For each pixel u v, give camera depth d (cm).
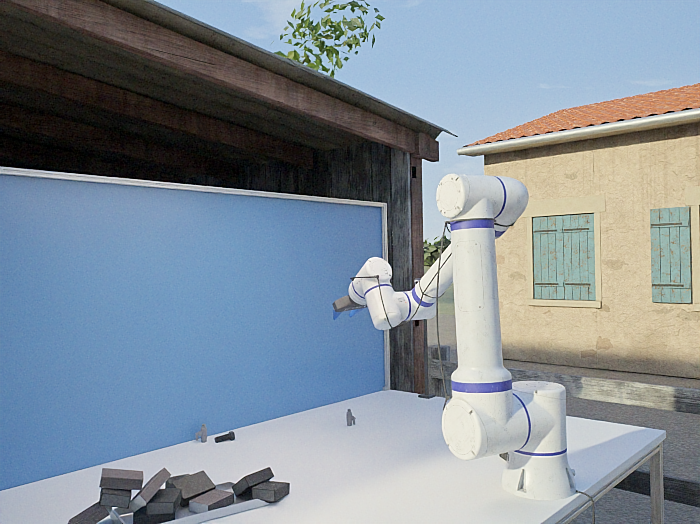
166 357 223.7
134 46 223.5
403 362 341.7
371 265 213.3
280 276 265.1
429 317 218.7
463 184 163.3
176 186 226.3
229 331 244.7
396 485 180.3
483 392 160.6
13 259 186.0
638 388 259.0
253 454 212.5
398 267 343.5
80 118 357.5
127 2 224.0
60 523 158.0
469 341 164.3
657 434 227.1
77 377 199.7
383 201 350.6
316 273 281.3
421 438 227.8
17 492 180.6
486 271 164.6
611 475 189.1
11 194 185.9
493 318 164.5
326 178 381.9
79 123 364.1
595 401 688.5
